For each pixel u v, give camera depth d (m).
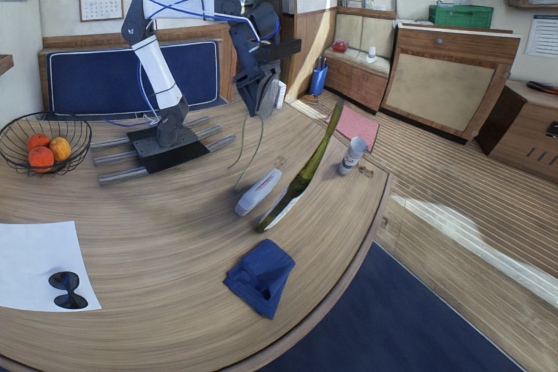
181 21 1.360
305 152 0.195
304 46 1.199
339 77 0.680
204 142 0.488
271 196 0.158
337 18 1.022
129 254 0.185
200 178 0.352
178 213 0.266
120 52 1.200
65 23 1.453
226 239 0.120
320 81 0.987
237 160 0.330
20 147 0.579
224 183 0.302
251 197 0.175
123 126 0.672
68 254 0.201
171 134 0.472
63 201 0.358
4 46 0.873
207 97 1.087
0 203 0.337
